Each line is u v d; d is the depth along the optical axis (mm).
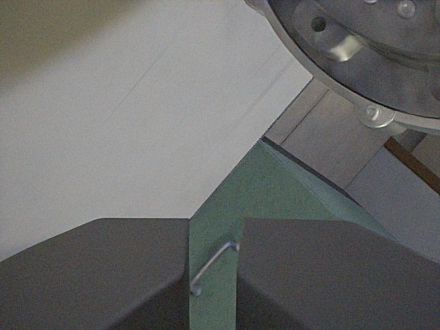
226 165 488
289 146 2067
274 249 104
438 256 2223
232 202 1757
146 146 434
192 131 450
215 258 1701
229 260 1728
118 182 438
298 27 308
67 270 95
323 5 284
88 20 359
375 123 315
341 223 116
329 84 321
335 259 101
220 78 437
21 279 92
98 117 399
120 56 384
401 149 2331
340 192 2202
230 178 1772
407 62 302
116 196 444
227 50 427
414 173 2305
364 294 89
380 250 104
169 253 102
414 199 2288
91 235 109
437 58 276
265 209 1721
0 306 84
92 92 387
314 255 102
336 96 2059
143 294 88
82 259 99
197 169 473
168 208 479
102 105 396
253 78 454
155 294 89
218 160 480
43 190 407
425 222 2260
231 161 489
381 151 2361
